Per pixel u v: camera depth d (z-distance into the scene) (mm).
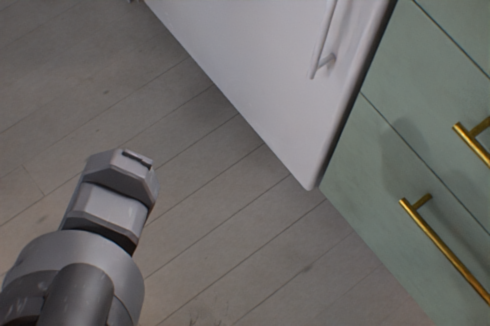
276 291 1457
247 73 1384
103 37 1639
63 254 470
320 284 1468
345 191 1333
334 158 1290
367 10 943
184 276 1456
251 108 1470
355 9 964
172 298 1438
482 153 843
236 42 1342
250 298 1448
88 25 1648
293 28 1134
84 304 405
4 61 1602
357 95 1154
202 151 1555
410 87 967
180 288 1447
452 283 1194
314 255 1489
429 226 1066
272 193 1531
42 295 437
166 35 1651
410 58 929
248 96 1446
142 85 1602
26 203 1488
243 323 1430
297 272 1474
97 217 508
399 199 1178
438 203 1082
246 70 1380
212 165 1545
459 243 1099
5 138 1536
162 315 1425
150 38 1646
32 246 488
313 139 1313
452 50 850
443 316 1296
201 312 1432
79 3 1667
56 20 1647
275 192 1532
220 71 1491
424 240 1188
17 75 1591
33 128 1549
